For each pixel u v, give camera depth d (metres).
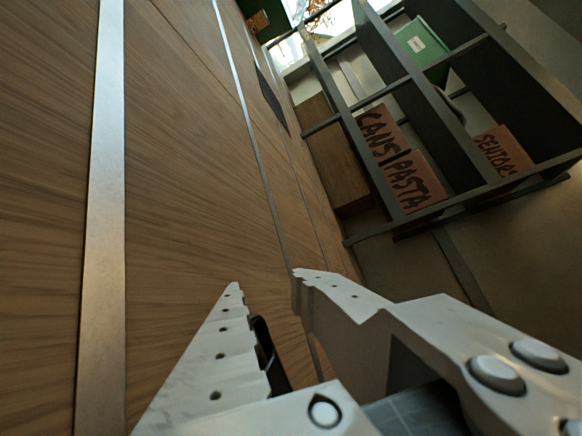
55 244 0.133
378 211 1.626
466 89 1.529
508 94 1.261
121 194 0.182
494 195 1.266
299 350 0.341
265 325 0.255
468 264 1.358
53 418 0.106
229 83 0.566
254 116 0.654
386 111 1.382
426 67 1.301
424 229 1.411
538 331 1.173
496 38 1.193
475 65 1.403
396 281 1.472
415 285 1.427
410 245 1.494
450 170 1.350
